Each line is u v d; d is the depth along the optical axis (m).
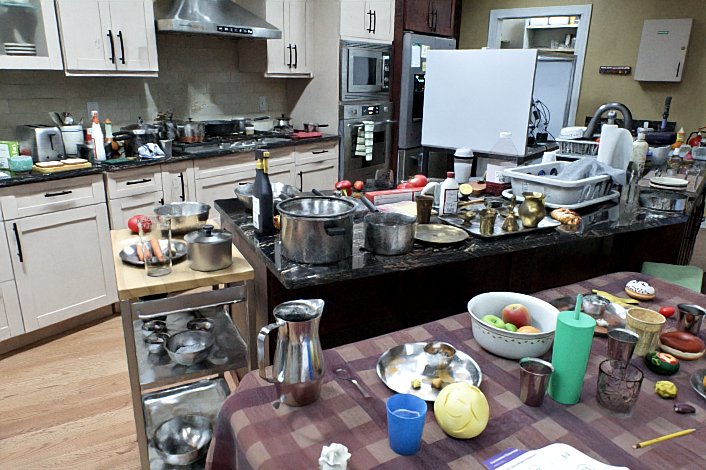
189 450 1.708
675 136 3.238
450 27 5.219
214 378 2.104
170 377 1.471
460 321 1.442
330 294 1.681
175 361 1.523
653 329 1.258
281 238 1.452
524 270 2.053
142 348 1.642
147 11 3.068
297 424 1.016
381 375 1.156
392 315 1.752
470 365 1.211
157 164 3.013
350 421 1.024
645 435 1.006
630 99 5.289
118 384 2.397
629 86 5.268
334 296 1.691
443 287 1.895
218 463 1.081
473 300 1.371
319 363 1.061
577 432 1.007
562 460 0.935
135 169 2.908
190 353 1.495
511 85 4.145
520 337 1.211
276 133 3.929
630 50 5.191
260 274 1.648
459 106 4.450
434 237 1.655
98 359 2.597
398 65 4.695
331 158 4.289
